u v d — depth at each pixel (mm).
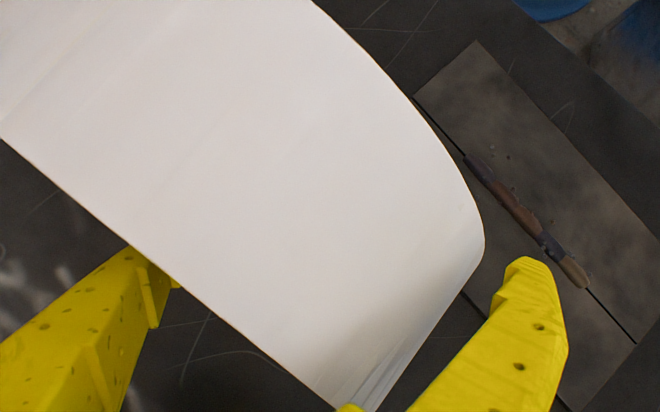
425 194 97
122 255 107
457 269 113
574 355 206
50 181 191
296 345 88
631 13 1100
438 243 103
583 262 213
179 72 82
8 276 184
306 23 87
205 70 83
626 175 226
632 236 218
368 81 89
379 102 90
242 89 83
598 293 212
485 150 214
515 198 208
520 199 213
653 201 226
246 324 83
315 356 91
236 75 83
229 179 82
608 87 232
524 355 85
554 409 206
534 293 98
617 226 217
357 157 89
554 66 229
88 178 78
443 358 202
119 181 78
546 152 218
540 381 81
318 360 91
